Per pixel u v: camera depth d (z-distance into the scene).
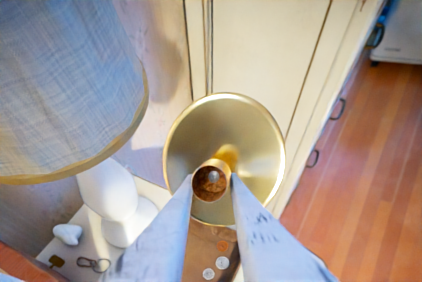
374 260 1.143
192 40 0.621
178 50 0.650
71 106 0.168
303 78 0.576
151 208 0.422
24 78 0.150
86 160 0.192
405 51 1.508
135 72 0.207
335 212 1.260
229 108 0.172
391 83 1.573
